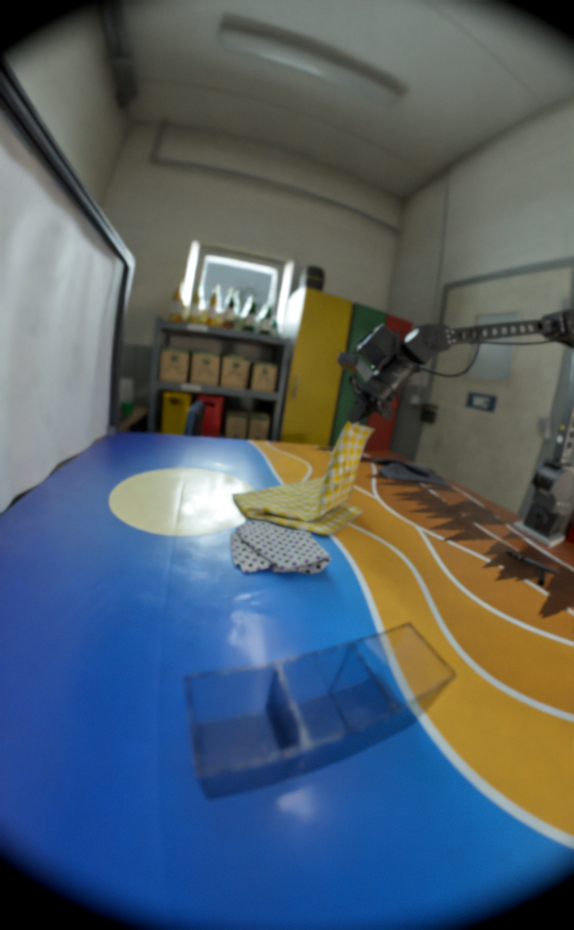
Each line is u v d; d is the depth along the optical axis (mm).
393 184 1973
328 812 103
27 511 351
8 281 268
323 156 1758
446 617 308
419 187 1888
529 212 1023
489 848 62
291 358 1929
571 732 129
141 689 171
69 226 376
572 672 197
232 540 419
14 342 330
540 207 948
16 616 184
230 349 2212
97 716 135
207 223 1795
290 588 340
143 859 55
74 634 196
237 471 739
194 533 423
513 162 997
